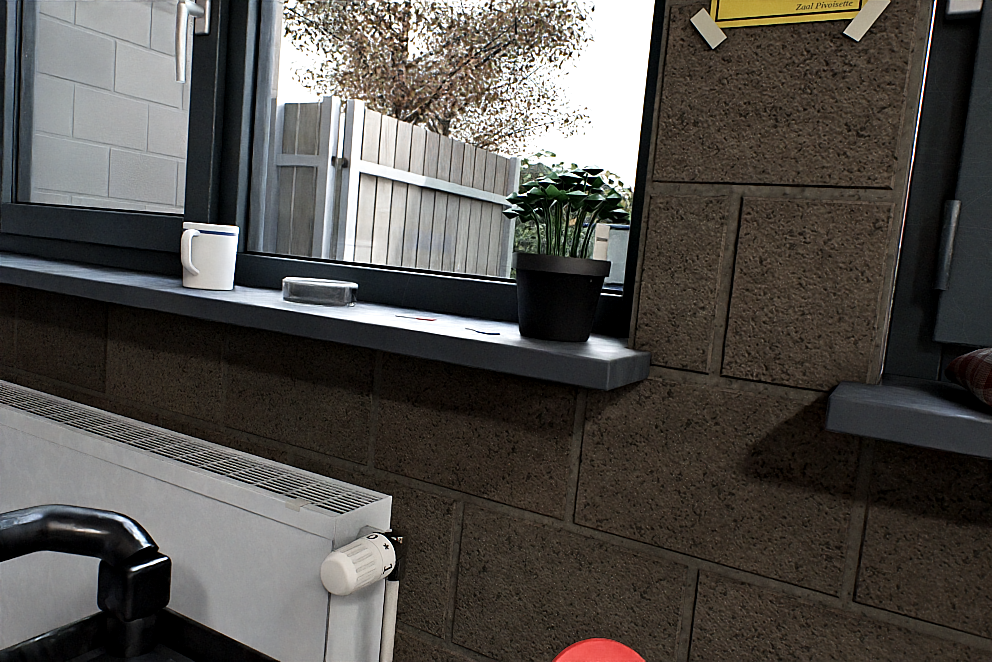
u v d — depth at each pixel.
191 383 1.185
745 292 0.754
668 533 0.804
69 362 1.350
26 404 1.164
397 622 0.999
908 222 0.783
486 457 0.915
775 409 0.744
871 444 0.705
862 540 0.710
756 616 0.761
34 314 1.401
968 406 0.607
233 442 1.142
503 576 0.909
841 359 0.712
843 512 0.716
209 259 1.086
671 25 0.781
